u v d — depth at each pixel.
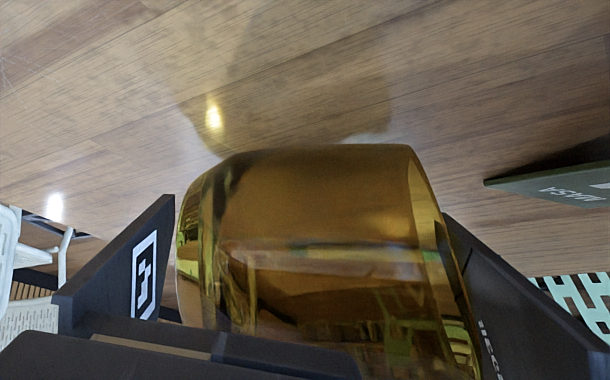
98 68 0.143
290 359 0.071
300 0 0.117
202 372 0.063
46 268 3.464
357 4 0.117
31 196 0.232
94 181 0.213
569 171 0.163
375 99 0.150
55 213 0.250
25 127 0.176
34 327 1.519
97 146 0.185
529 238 0.245
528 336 0.082
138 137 0.177
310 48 0.131
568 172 0.163
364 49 0.130
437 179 0.195
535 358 0.080
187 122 0.167
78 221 0.259
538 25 0.120
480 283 0.101
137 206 0.236
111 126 0.172
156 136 0.176
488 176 0.190
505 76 0.137
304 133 0.169
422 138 0.168
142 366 0.064
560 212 0.216
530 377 0.082
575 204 0.199
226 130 0.170
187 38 0.130
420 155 0.179
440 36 0.125
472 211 0.221
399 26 0.122
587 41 0.124
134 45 0.134
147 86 0.150
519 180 0.179
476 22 0.120
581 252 0.258
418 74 0.138
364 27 0.123
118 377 0.062
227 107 0.158
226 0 0.118
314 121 0.162
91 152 0.190
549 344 0.075
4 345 1.555
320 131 0.168
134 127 0.171
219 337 0.077
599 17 0.117
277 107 0.156
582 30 0.120
